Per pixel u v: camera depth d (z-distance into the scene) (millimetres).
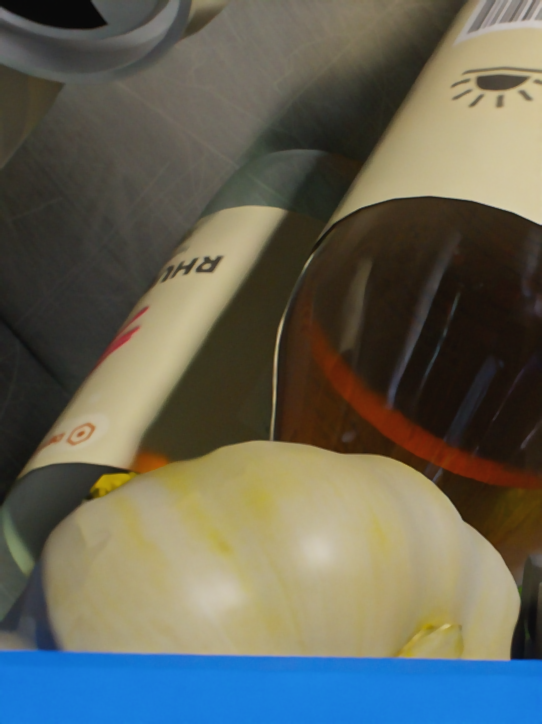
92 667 137
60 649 164
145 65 269
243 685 136
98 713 130
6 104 411
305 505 166
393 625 168
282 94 451
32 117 425
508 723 133
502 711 134
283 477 168
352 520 167
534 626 190
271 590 163
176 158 476
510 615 183
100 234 503
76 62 276
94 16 287
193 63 454
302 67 444
